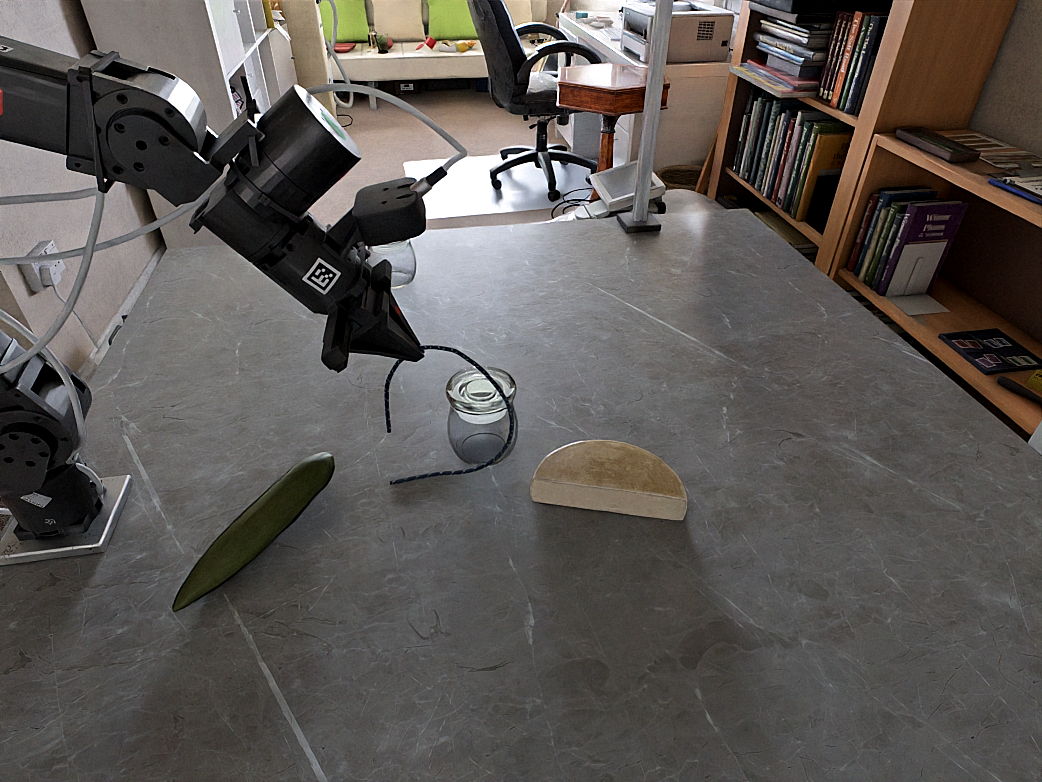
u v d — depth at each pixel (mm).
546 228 1097
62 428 493
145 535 568
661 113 2825
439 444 663
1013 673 470
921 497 607
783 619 504
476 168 3833
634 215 1093
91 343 2083
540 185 3612
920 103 1659
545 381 750
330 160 435
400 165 3878
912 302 1718
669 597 519
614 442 626
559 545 561
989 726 440
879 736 434
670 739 432
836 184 2037
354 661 475
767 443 667
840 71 1831
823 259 1941
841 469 637
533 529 575
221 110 2407
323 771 415
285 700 452
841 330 842
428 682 462
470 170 3804
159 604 512
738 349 805
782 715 445
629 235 1076
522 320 858
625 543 563
